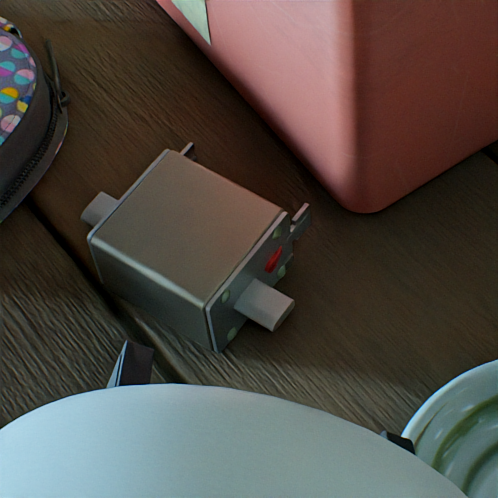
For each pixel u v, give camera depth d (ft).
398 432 1.225
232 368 1.282
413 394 1.248
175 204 1.290
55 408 0.429
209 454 0.388
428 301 1.308
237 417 0.413
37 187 1.442
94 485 0.373
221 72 1.490
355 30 1.123
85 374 1.292
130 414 0.411
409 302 1.310
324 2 1.123
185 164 1.319
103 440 0.396
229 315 1.267
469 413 1.175
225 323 1.268
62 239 1.412
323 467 0.398
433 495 0.419
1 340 1.325
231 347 1.297
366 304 1.313
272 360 1.284
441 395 1.158
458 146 1.361
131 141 1.470
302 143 1.368
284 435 0.409
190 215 1.280
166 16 1.584
